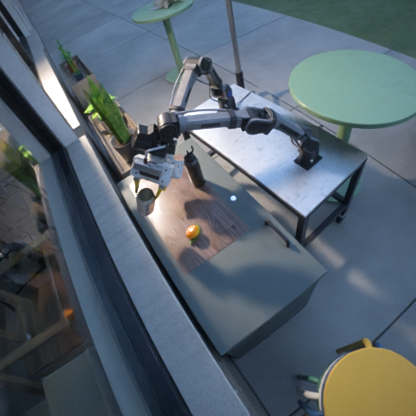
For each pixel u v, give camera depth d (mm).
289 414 1053
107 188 901
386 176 1605
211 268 970
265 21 3215
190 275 972
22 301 1081
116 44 3817
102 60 3571
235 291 904
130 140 1578
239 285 913
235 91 1492
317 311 1272
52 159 1023
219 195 1144
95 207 864
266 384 1141
